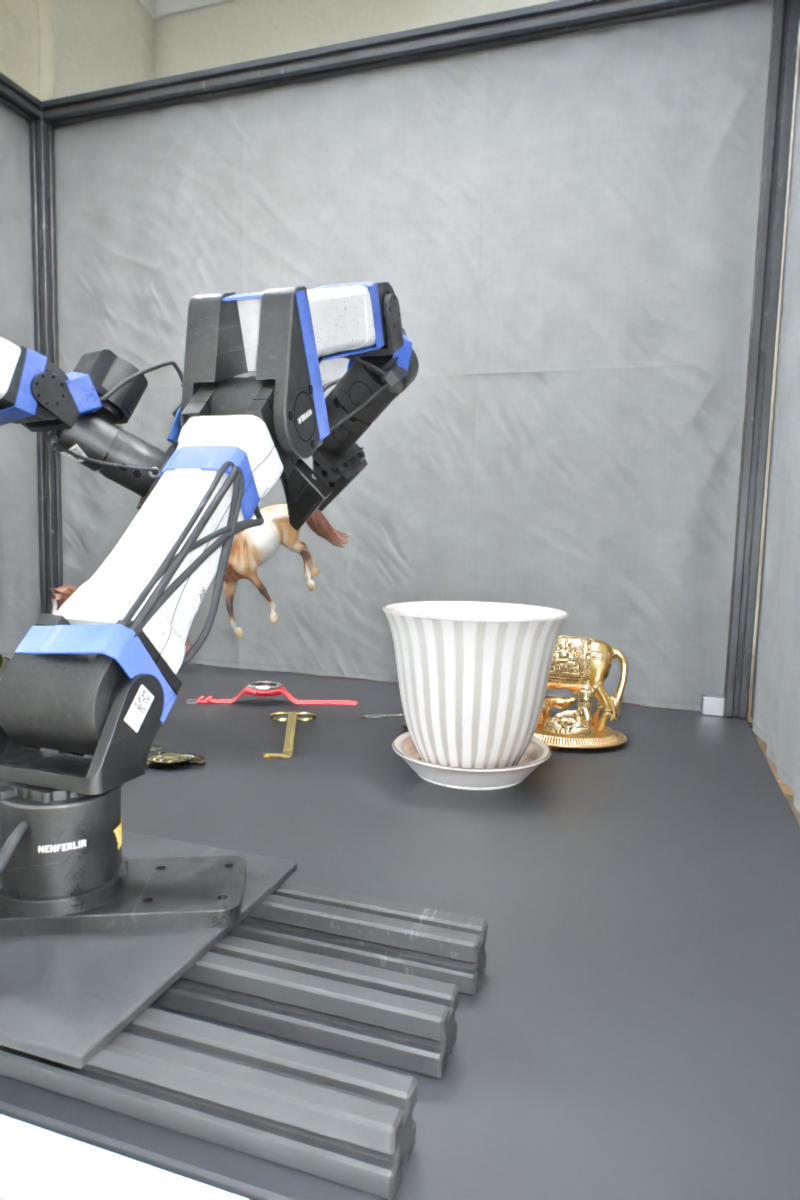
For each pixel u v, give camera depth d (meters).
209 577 0.507
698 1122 0.327
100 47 1.952
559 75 1.106
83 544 1.457
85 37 1.901
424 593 1.246
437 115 1.169
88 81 1.919
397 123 1.186
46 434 1.415
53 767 0.423
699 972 0.441
